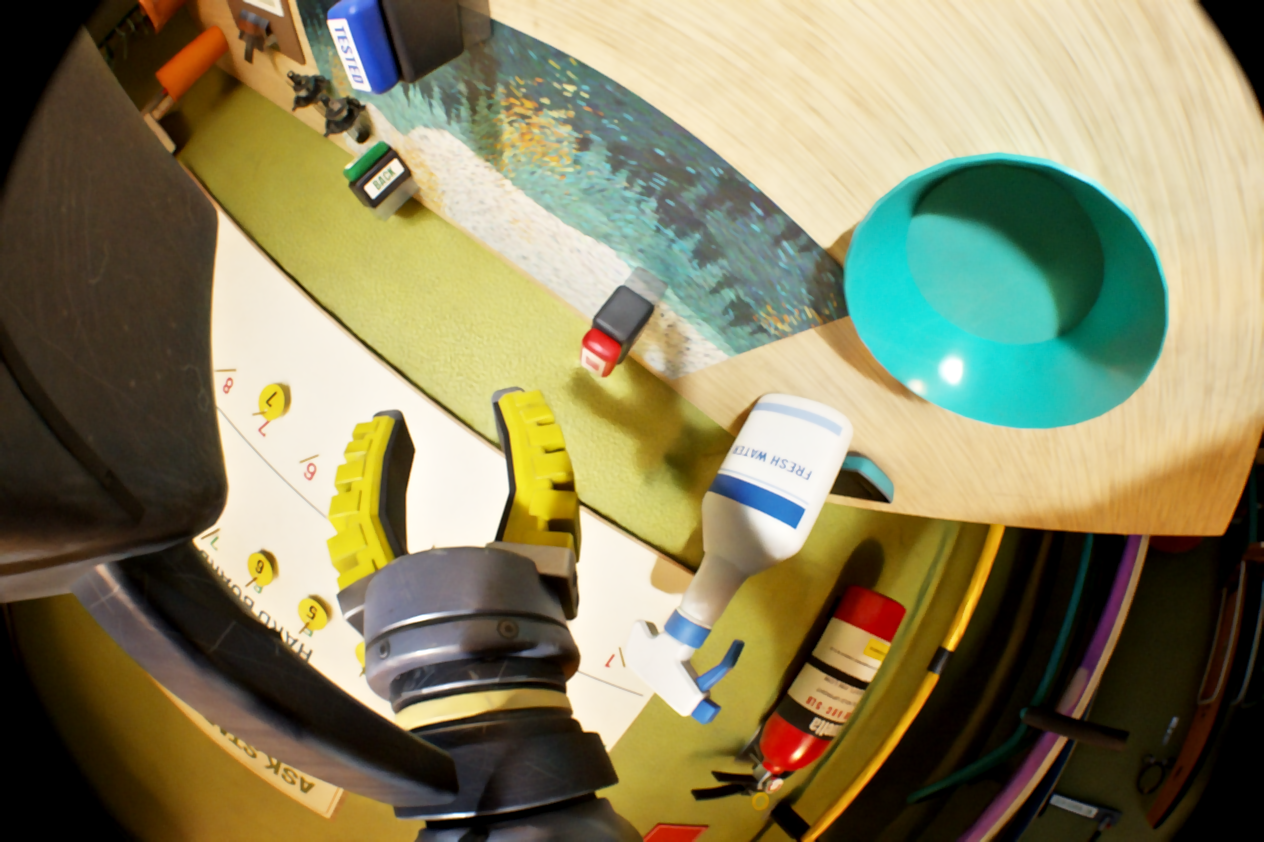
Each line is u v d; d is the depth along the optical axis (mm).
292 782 212
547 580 81
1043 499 190
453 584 64
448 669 53
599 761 50
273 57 184
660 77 129
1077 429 130
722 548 276
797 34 86
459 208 339
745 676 468
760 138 135
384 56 94
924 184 90
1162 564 532
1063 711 264
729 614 467
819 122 114
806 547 516
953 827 630
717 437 481
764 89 113
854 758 542
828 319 209
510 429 125
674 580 431
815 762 505
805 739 382
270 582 262
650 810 396
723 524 280
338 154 341
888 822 607
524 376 410
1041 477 178
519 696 55
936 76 70
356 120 233
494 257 408
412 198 377
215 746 167
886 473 324
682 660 250
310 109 273
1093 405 86
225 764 163
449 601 60
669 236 227
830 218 151
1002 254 102
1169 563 494
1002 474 208
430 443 358
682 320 309
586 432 428
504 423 128
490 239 368
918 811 675
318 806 216
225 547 252
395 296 367
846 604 483
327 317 326
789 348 259
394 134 261
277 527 285
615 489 433
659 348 381
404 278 372
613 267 295
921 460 268
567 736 50
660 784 408
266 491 284
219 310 269
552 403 418
